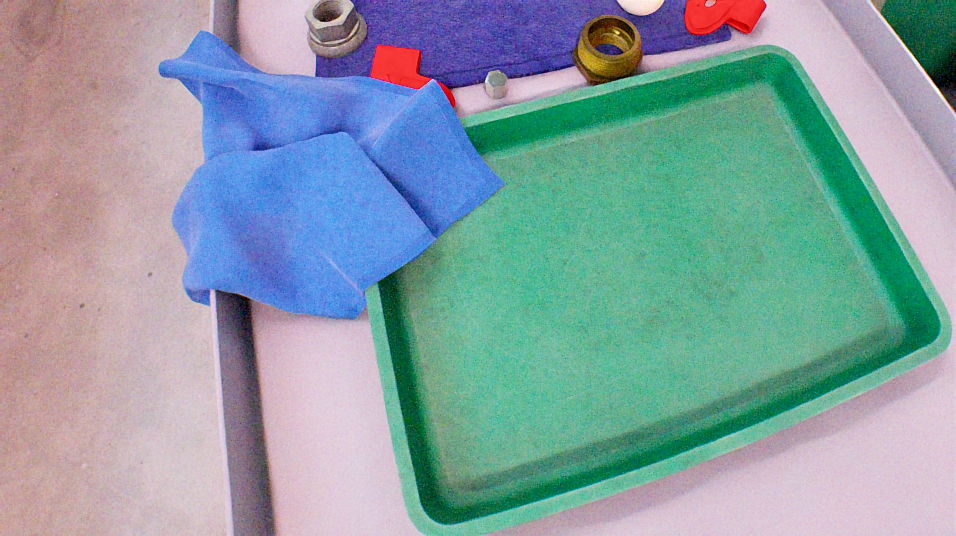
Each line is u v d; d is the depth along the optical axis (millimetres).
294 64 443
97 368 982
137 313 1049
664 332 321
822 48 444
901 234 321
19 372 971
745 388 300
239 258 311
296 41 456
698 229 358
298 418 297
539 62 435
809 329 317
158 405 949
